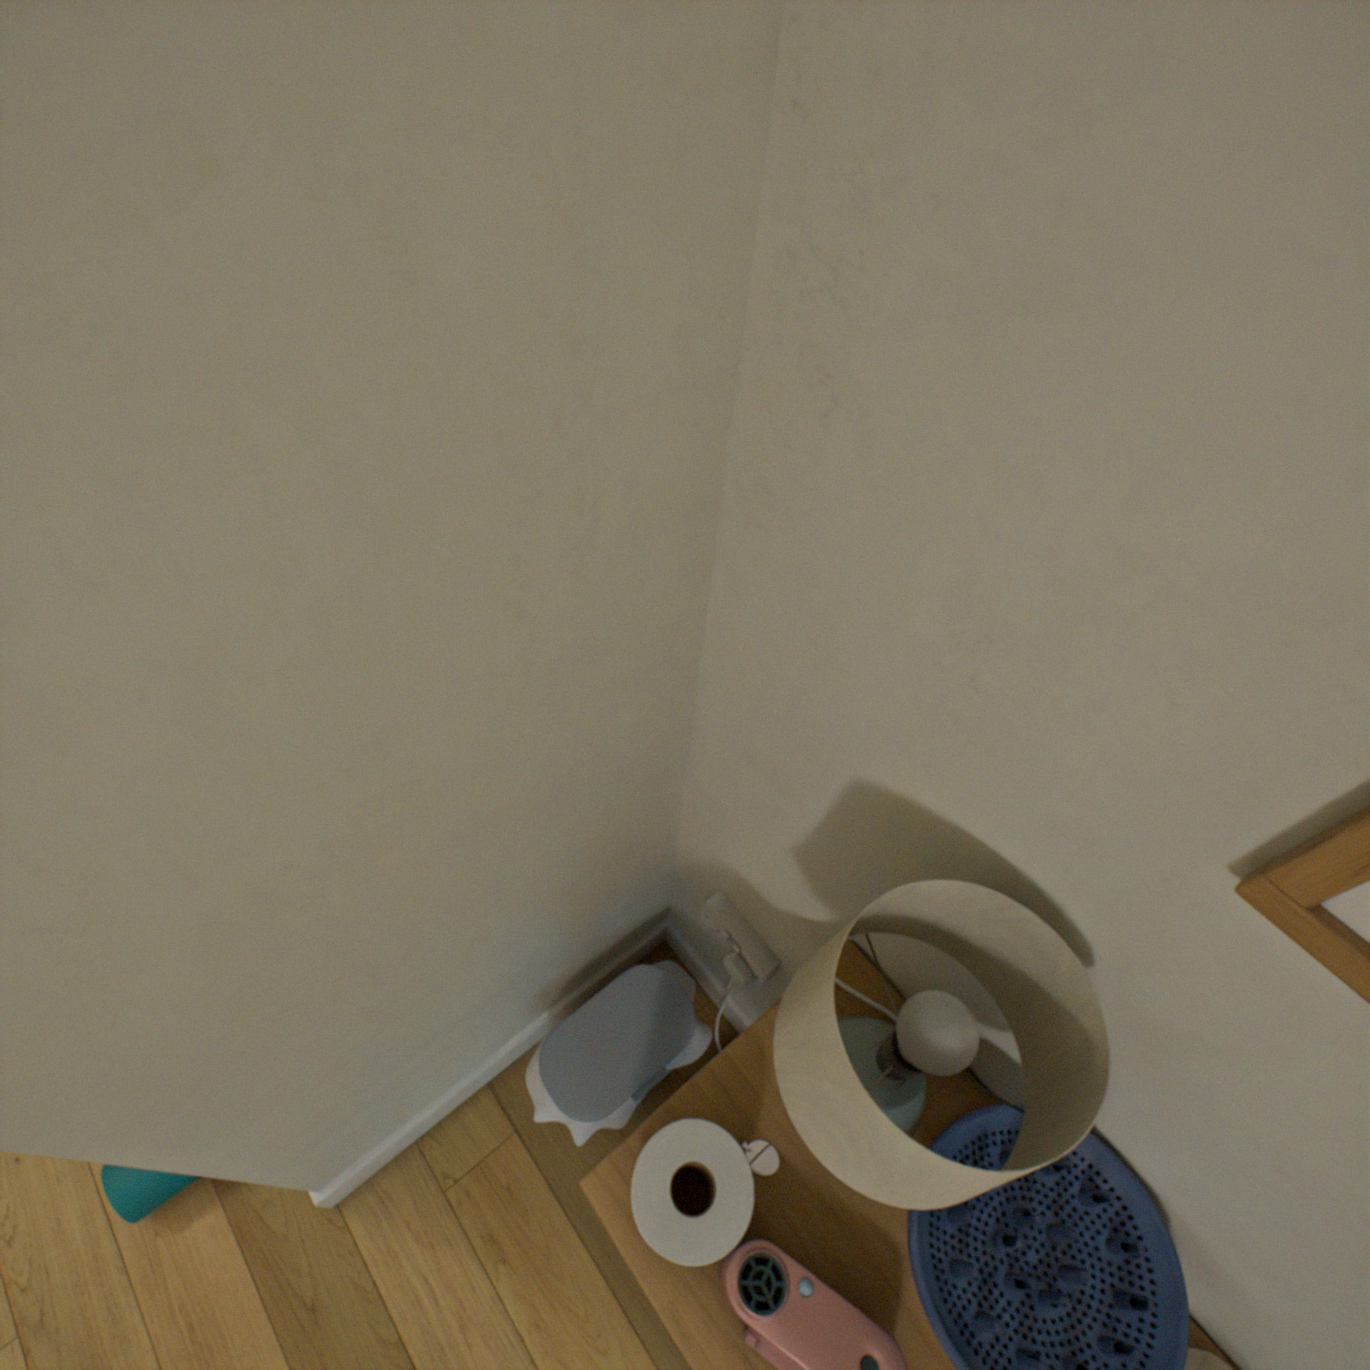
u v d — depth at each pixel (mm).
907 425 510
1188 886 522
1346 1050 493
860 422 540
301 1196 1460
